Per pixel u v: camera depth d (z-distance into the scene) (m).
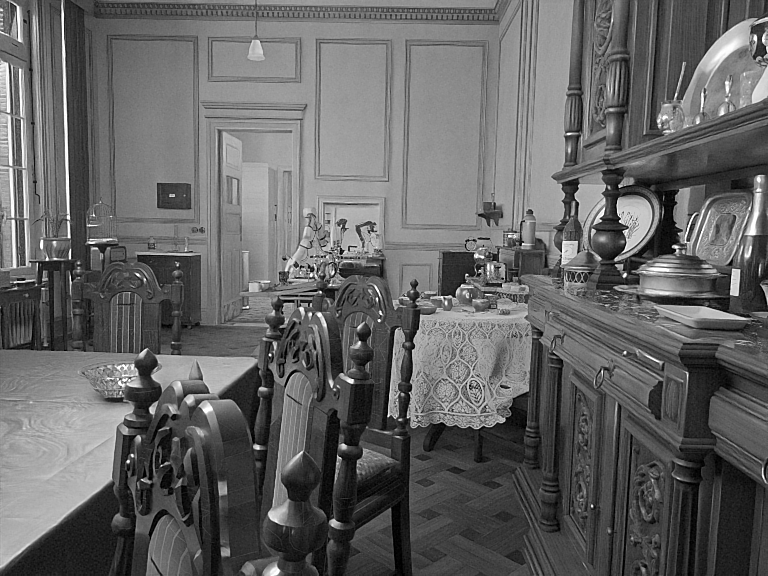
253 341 6.422
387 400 1.932
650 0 1.876
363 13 6.988
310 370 1.095
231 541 0.462
